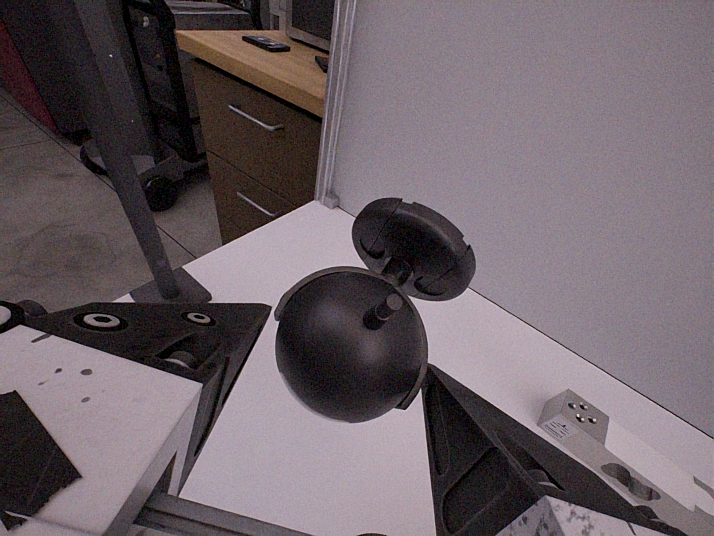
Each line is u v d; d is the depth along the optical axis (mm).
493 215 364
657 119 244
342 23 341
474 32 288
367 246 135
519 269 377
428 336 365
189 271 370
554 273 354
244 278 377
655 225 277
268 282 379
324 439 268
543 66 270
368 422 285
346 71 382
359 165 449
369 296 94
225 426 262
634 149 261
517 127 305
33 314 52
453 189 378
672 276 288
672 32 219
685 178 251
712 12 205
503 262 386
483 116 318
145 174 1458
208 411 67
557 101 276
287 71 611
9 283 1161
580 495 62
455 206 388
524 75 281
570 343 384
